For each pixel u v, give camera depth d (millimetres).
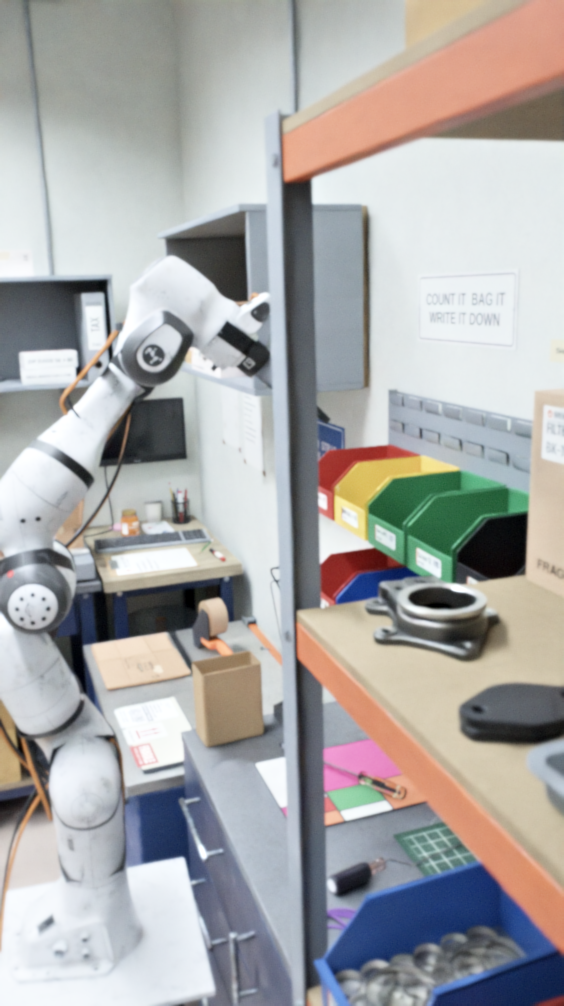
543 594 895
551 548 894
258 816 1568
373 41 1756
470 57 474
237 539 3213
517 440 1393
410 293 1721
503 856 533
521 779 563
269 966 1335
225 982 1705
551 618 831
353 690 744
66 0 3134
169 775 1983
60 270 3331
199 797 1756
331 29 1942
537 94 445
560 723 602
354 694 743
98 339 3117
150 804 1979
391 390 1808
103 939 1398
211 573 3002
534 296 1339
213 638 2619
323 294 1844
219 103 2827
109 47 3215
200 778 1715
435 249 1610
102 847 1374
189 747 1814
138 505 3641
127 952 1429
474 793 560
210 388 3355
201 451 3619
